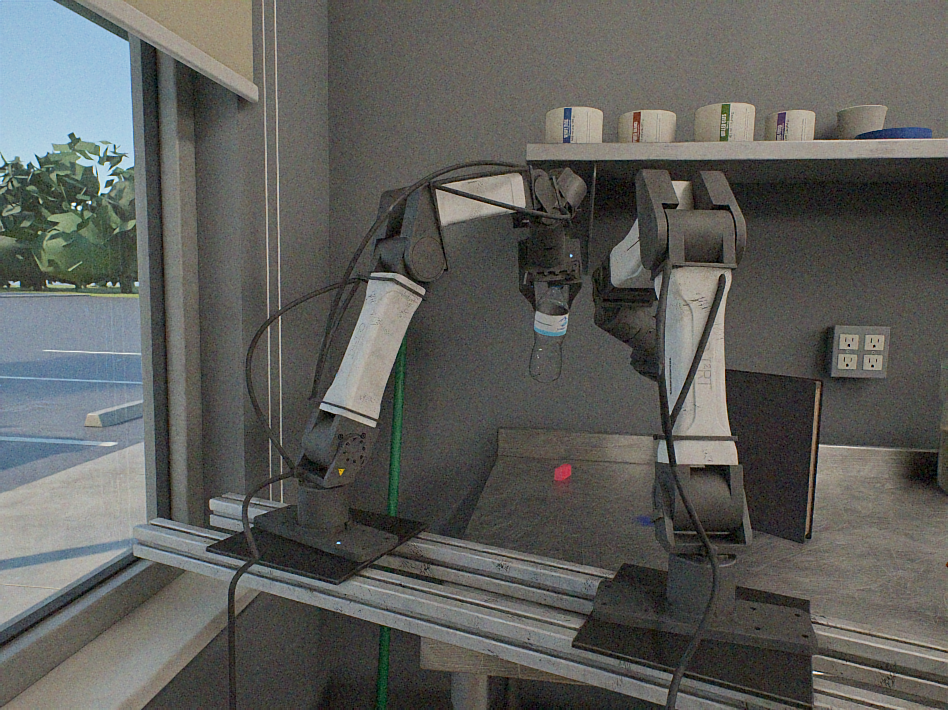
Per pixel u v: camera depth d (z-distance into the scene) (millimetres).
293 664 1361
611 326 971
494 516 1058
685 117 1346
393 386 1487
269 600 1237
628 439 1389
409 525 884
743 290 1366
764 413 1001
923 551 958
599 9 1347
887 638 642
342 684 1580
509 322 1437
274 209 1200
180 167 1034
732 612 628
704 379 645
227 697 1095
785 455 983
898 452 1321
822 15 1294
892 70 1288
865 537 1006
